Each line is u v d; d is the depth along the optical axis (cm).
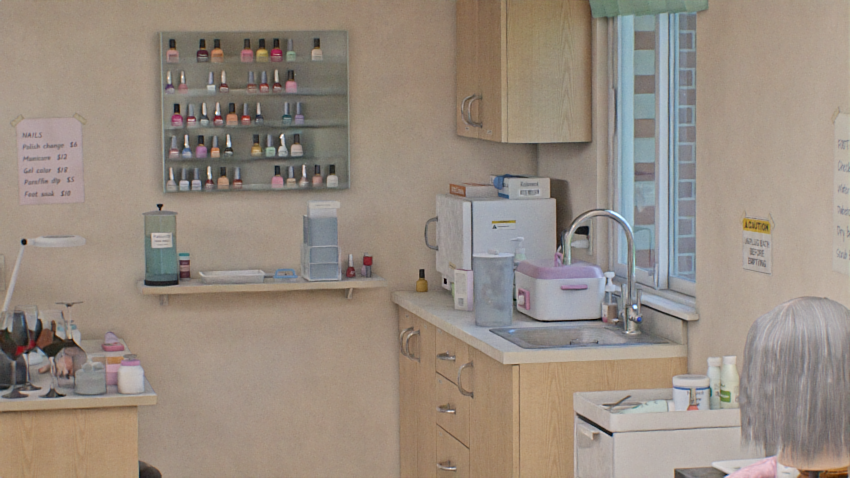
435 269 725.5
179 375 709.7
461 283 665.4
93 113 696.1
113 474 590.8
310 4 708.4
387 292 722.6
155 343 707.0
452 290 673.4
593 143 664.8
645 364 581.9
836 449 341.8
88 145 696.6
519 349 578.3
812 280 497.8
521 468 576.8
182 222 705.5
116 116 697.8
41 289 697.4
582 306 635.2
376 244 720.3
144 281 690.5
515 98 659.8
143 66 698.3
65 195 696.3
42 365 645.0
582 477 538.1
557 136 663.8
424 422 684.6
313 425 721.0
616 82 654.3
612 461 513.5
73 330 667.6
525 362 574.4
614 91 655.5
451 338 643.9
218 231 708.3
